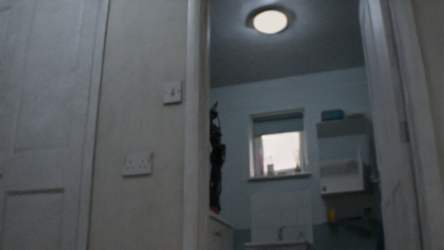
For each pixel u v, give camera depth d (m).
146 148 1.789
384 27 1.766
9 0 2.380
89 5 2.145
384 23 1.771
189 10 1.916
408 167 1.571
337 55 4.012
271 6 3.313
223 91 4.597
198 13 1.903
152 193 1.719
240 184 4.233
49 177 1.901
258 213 4.086
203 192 1.703
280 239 3.859
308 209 3.955
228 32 3.649
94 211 1.775
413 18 1.590
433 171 1.406
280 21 3.398
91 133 1.878
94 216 1.768
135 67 1.932
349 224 3.808
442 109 1.473
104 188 1.793
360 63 4.153
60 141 1.946
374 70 2.247
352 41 3.780
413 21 1.586
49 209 1.854
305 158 4.298
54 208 1.847
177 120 1.784
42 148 1.976
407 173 1.566
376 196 3.808
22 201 1.915
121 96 1.908
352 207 3.845
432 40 1.558
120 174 1.790
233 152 4.356
